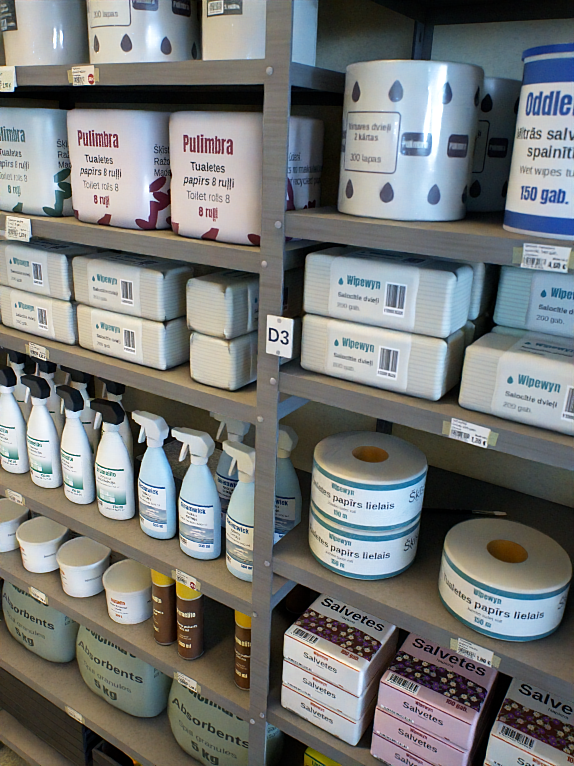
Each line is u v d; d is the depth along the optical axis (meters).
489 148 1.019
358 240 0.870
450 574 0.988
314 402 1.595
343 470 1.035
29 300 1.326
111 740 1.596
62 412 1.452
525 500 1.333
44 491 1.520
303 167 1.036
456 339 0.913
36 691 1.740
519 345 0.865
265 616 1.168
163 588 1.374
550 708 1.049
